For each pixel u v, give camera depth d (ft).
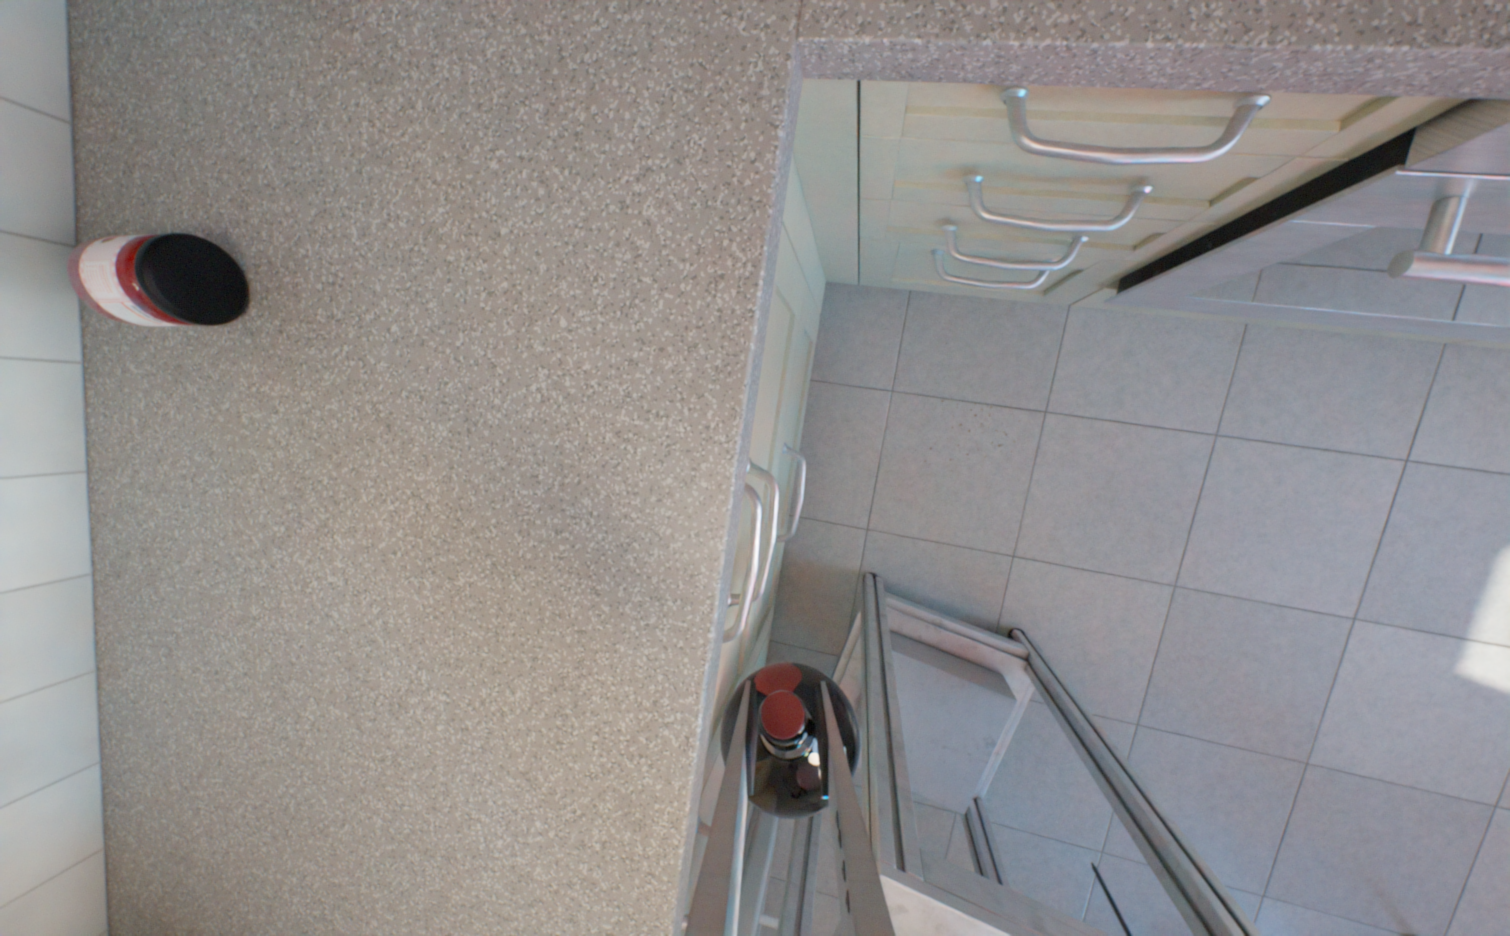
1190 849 1.966
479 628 1.372
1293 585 3.569
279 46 1.295
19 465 1.461
